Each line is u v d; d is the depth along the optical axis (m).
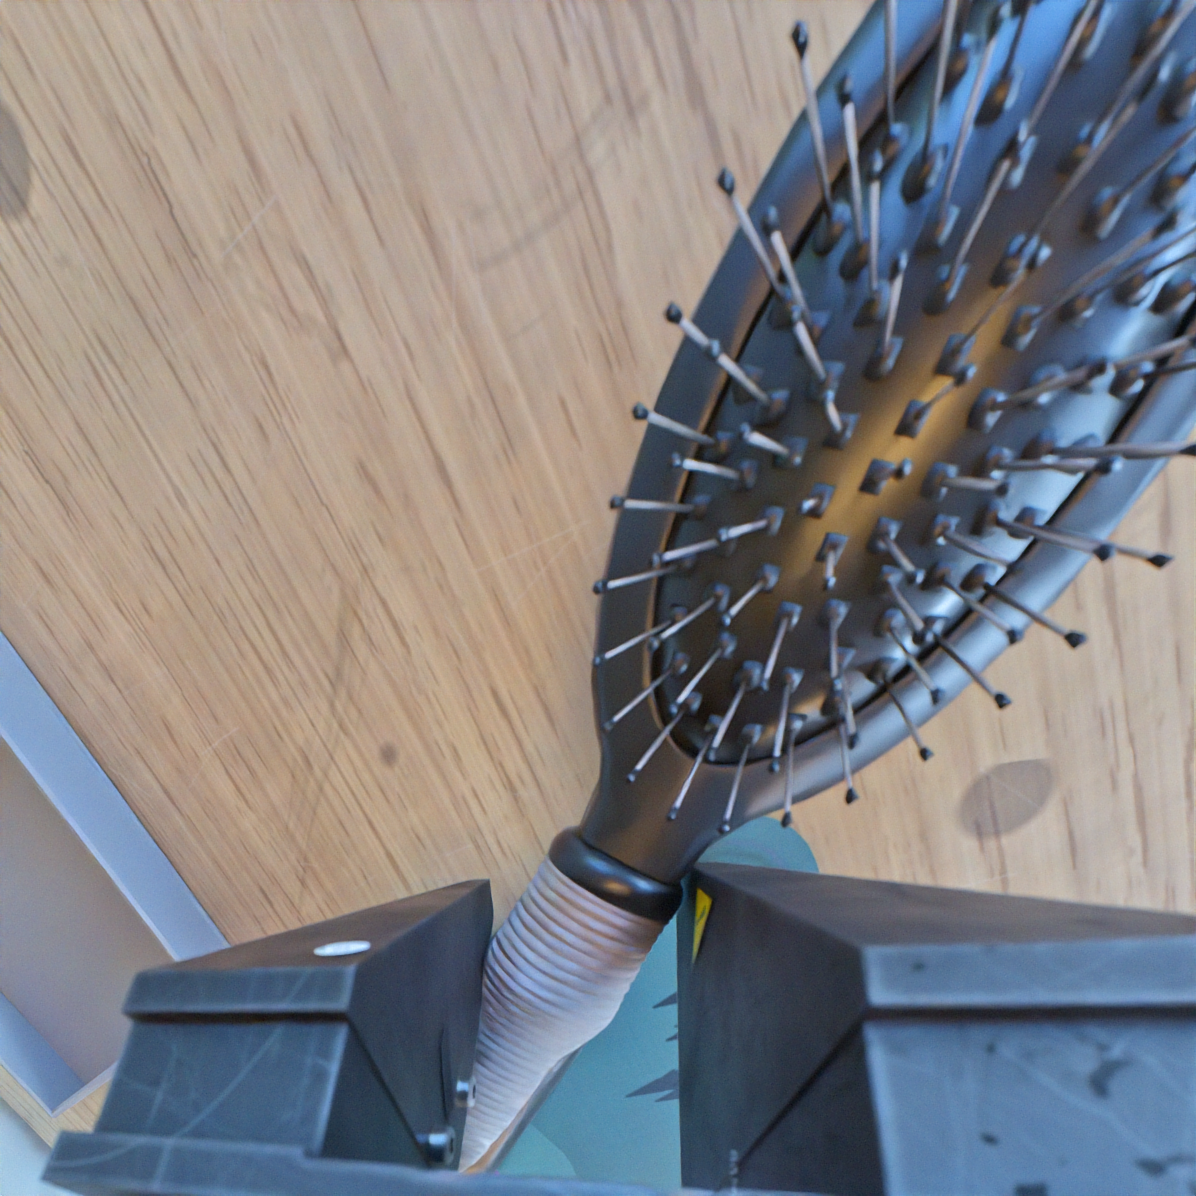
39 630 0.150
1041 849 0.113
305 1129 0.050
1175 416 0.063
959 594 0.069
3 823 0.184
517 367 0.100
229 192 0.099
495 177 0.090
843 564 0.072
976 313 0.060
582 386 0.099
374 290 0.100
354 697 0.136
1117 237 0.056
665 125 0.083
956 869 0.118
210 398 0.115
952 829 0.115
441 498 0.112
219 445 0.118
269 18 0.088
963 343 0.059
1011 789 0.109
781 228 0.064
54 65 0.097
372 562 0.121
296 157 0.095
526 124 0.086
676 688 0.087
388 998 0.063
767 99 0.079
